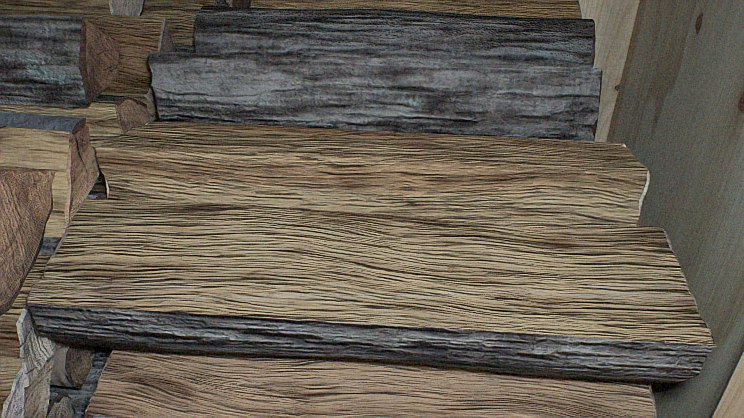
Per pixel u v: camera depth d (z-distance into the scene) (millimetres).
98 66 566
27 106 578
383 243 402
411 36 621
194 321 369
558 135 532
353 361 447
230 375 442
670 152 715
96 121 581
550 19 630
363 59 518
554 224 413
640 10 840
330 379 438
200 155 465
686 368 363
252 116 542
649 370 367
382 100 526
